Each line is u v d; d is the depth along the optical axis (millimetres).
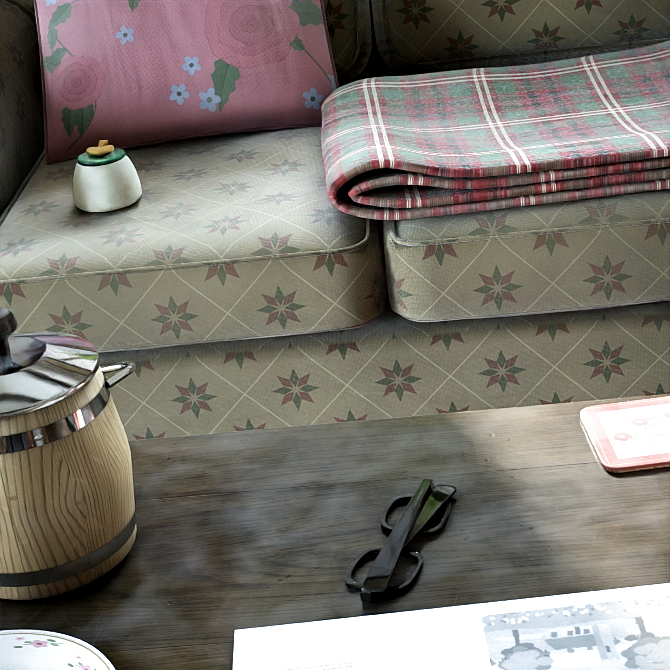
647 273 1608
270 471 1162
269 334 1657
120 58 1914
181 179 1834
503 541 1037
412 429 1198
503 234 1605
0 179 1933
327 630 952
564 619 935
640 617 929
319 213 1679
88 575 1034
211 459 1190
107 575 1054
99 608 1017
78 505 1005
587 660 896
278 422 1738
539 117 1811
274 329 1649
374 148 1648
